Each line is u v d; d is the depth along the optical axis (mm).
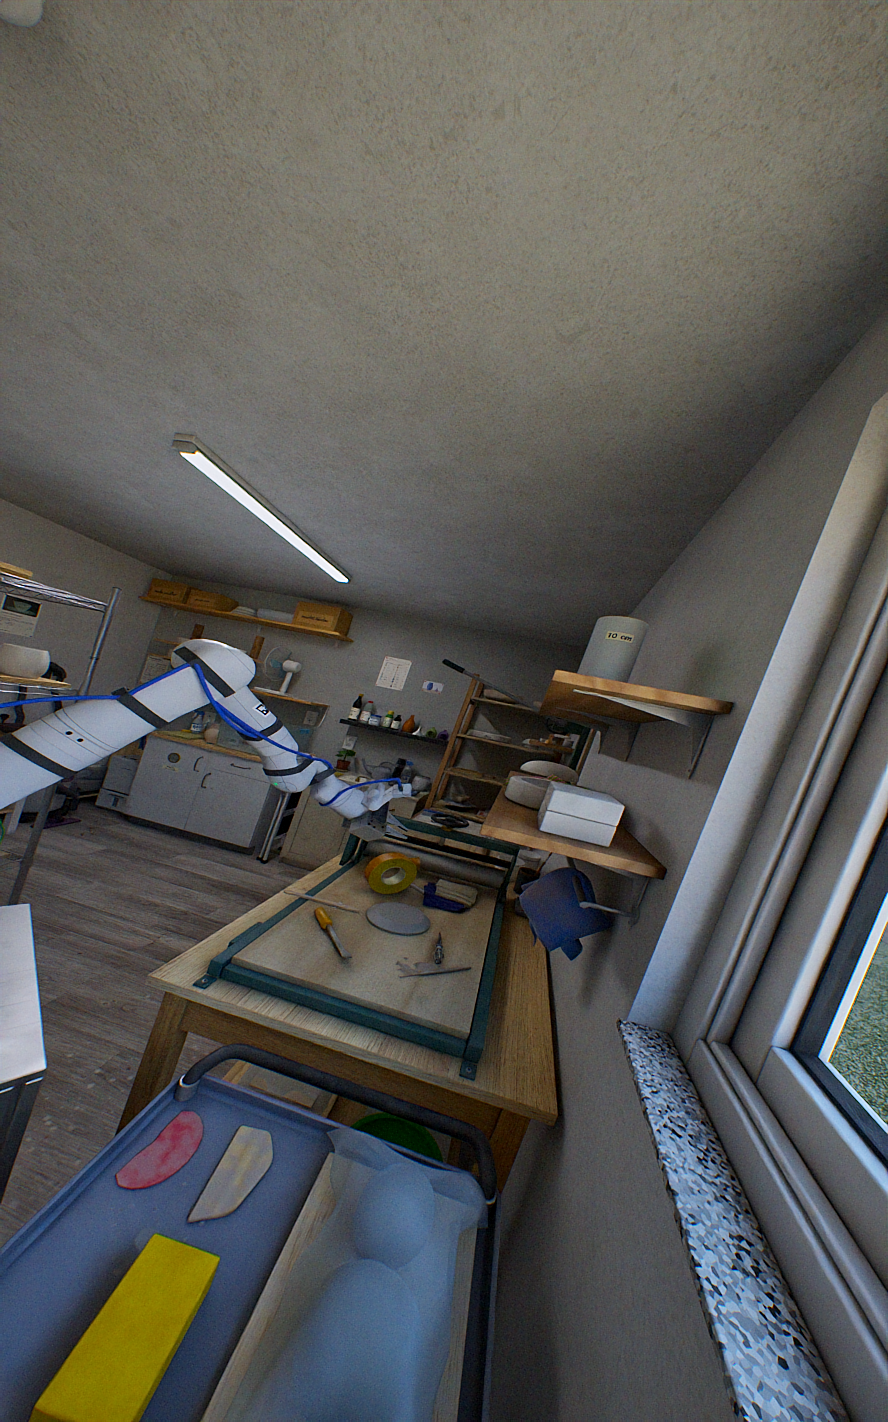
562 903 802
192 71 520
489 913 1215
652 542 1411
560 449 1055
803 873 491
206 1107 588
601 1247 450
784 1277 317
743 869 551
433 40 457
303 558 2384
